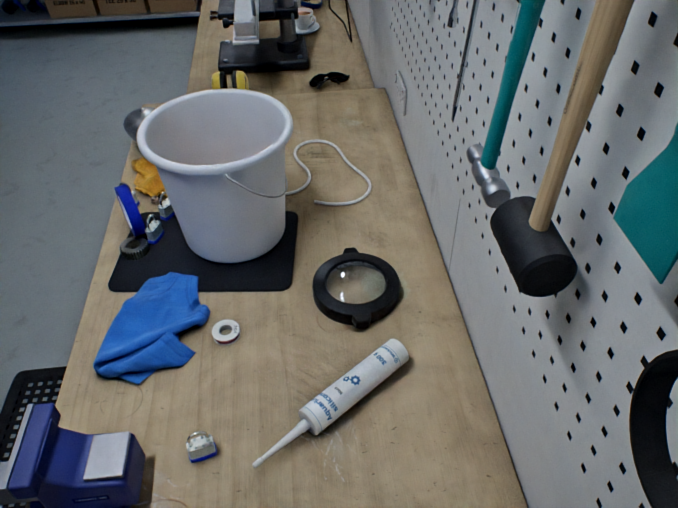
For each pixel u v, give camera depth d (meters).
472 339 1.088
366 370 0.976
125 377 1.025
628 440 0.527
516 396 0.877
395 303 1.138
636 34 0.462
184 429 0.959
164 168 1.034
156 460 0.921
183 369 1.047
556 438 0.744
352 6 2.496
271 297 1.170
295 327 1.112
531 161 0.685
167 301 1.149
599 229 0.543
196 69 2.144
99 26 4.488
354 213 1.358
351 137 1.599
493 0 0.765
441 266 1.224
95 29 4.448
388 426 0.955
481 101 0.846
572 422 0.638
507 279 0.801
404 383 1.015
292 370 1.040
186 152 1.256
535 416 0.808
